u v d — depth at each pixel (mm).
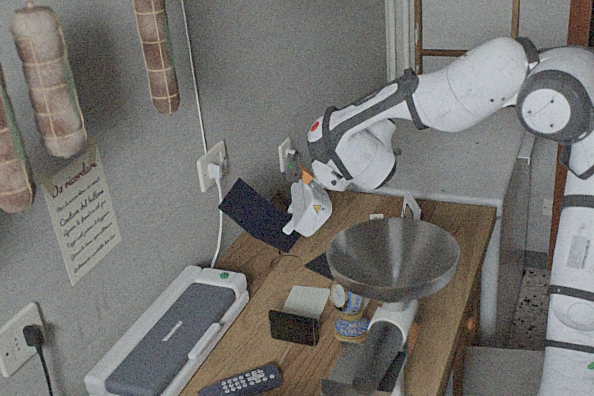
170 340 1328
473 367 1530
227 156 1729
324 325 1452
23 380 1158
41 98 939
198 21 1542
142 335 1359
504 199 1947
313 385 1300
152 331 1357
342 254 1138
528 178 2703
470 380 1497
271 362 1366
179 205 1547
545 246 3039
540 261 3069
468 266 1593
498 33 2710
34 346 1160
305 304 1519
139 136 1384
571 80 1033
